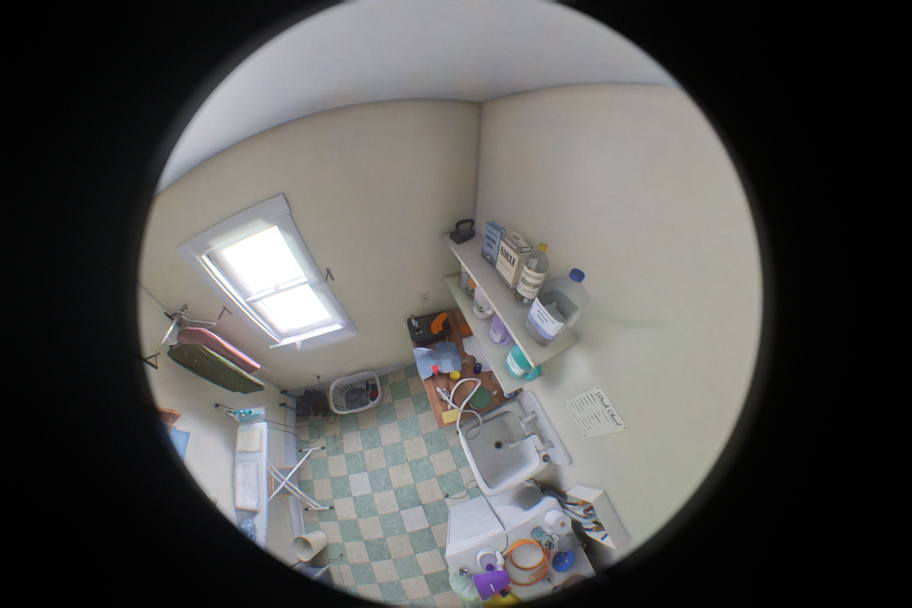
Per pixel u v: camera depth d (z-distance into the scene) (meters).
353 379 1.954
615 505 0.365
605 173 0.326
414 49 0.186
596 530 0.366
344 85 0.291
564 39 0.113
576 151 0.371
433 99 0.567
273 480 0.839
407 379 2.062
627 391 0.392
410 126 0.629
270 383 1.444
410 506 1.115
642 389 0.343
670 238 0.234
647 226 0.277
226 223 0.514
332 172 0.645
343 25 0.087
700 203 0.154
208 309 0.701
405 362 2.104
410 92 0.457
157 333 0.398
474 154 0.814
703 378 0.184
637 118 0.190
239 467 0.572
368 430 1.621
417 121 0.622
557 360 0.710
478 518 0.773
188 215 0.379
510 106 0.495
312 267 0.900
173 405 0.379
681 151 0.147
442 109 0.610
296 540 0.582
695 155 0.127
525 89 0.384
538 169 0.527
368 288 1.184
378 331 1.531
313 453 1.355
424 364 1.279
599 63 0.140
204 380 0.690
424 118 0.620
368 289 1.190
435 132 0.682
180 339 0.524
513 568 0.376
